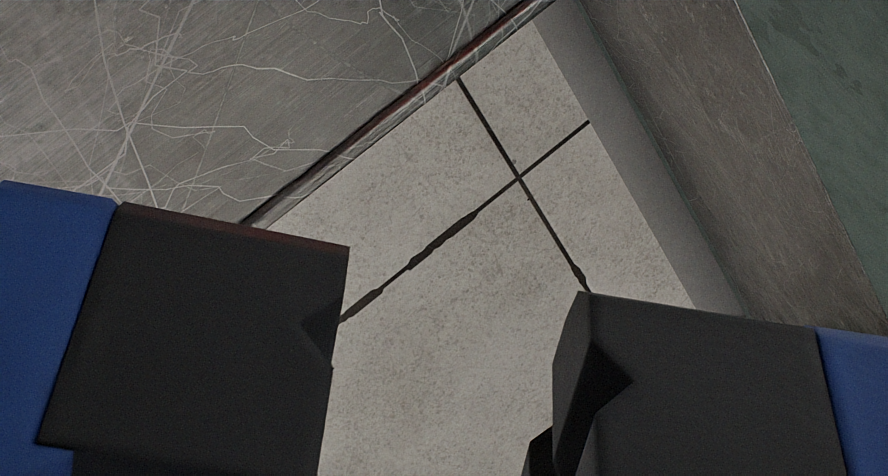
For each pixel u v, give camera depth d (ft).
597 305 0.234
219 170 1.067
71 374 0.202
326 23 1.061
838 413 0.223
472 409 4.987
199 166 1.061
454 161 4.637
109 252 0.222
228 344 0.212
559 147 4.767
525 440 5.118
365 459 4.890
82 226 0.226
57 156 1.018
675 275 5.124
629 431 0.213
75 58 1.000
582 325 0.236
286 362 0.211
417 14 1.085
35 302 0.211
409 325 4.778
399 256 4.677
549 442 0.260
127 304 0.214
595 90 4.746
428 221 4.674
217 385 0.205
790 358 0.231
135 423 0.197
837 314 4.445
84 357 0.205
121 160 1.037
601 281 5.012
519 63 4.607
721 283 5.215
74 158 1.023
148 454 0.194
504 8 1.111
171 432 0.197
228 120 1.057
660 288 5.119
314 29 1.059
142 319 0.213
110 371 0.204
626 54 4.464
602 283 5.016
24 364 0.201
